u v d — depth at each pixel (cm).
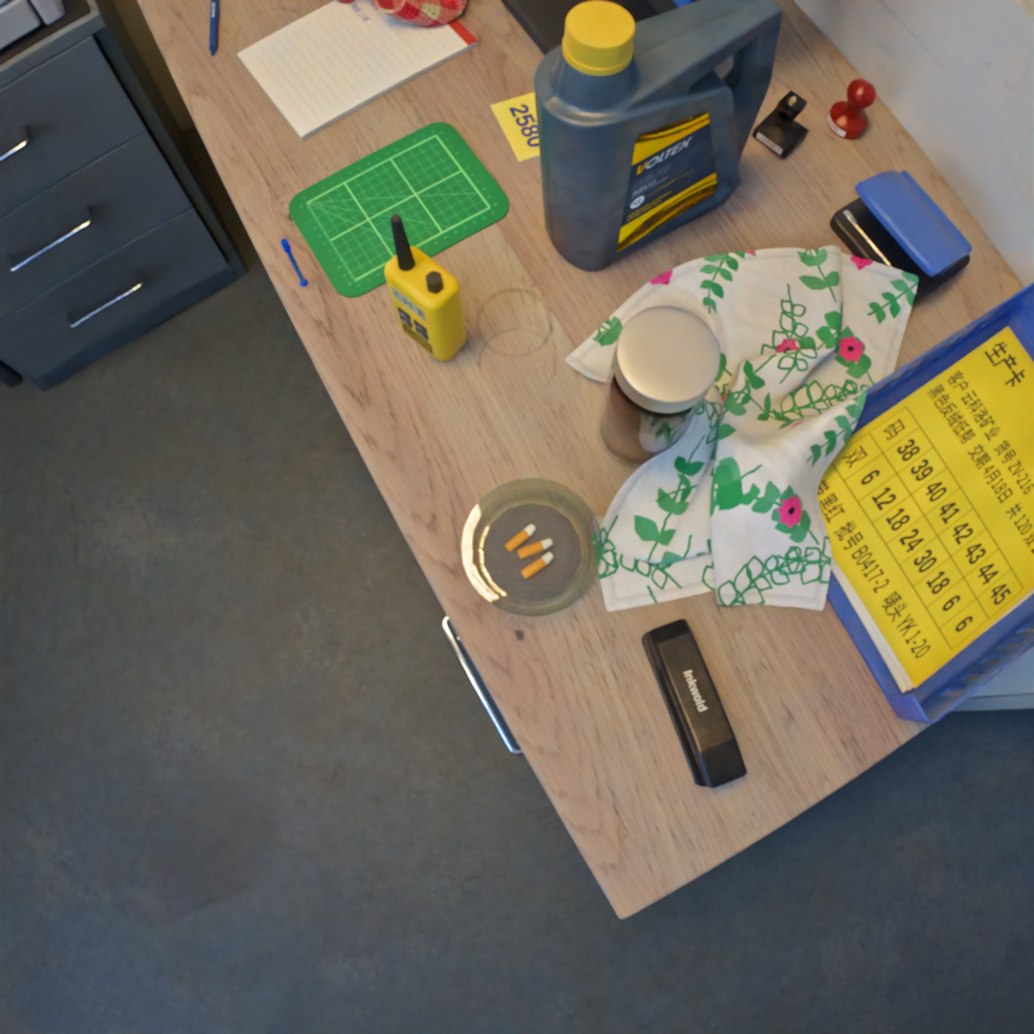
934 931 136.5
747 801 70.0
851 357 78.2
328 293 79.6
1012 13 61.3
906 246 73.1
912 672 71.2
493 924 138.2
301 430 156.2
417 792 143.0
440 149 82.6
